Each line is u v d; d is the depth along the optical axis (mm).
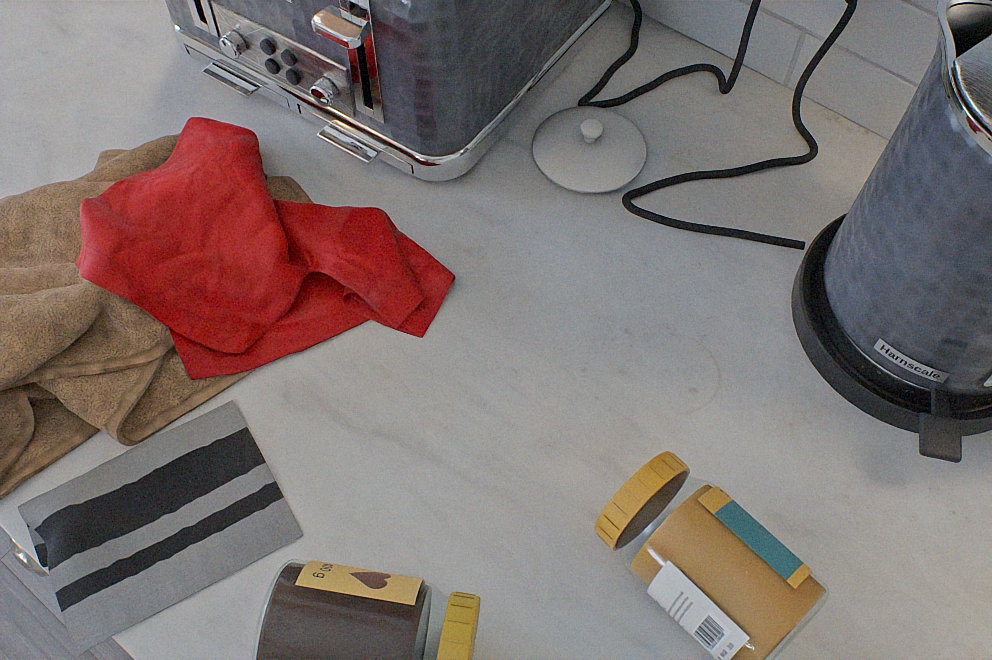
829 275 618
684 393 624
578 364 636
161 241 631
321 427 609
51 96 766
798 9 717
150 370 607
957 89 463
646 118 758
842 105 753
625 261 682
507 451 601
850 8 659
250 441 600
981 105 450
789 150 742
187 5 722
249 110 758
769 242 686
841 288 600
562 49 751
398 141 688
